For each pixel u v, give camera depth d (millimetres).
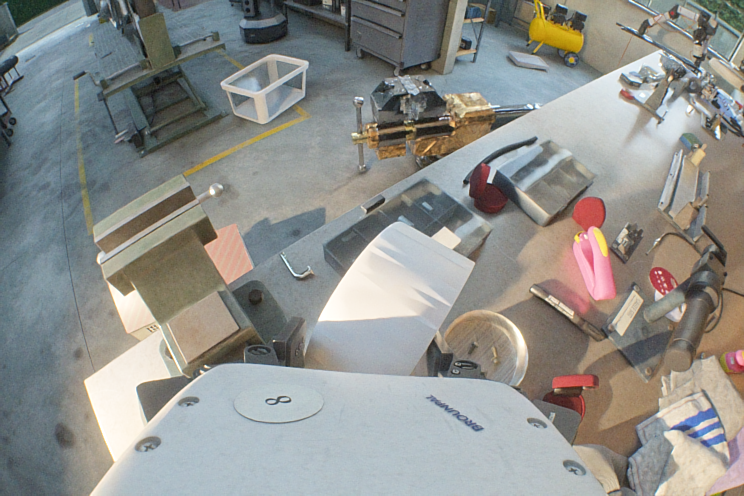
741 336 419
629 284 477
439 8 2122
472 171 582
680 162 717
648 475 287
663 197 601
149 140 1941
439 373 129
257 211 1672
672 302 377
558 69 3144
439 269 155
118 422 317
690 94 1209
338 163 1903
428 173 585
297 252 476
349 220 514
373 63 2709
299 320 158
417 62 2444
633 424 346
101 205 1654
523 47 3416
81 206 1644
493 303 447
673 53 1819
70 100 2461
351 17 2388
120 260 272
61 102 2458
